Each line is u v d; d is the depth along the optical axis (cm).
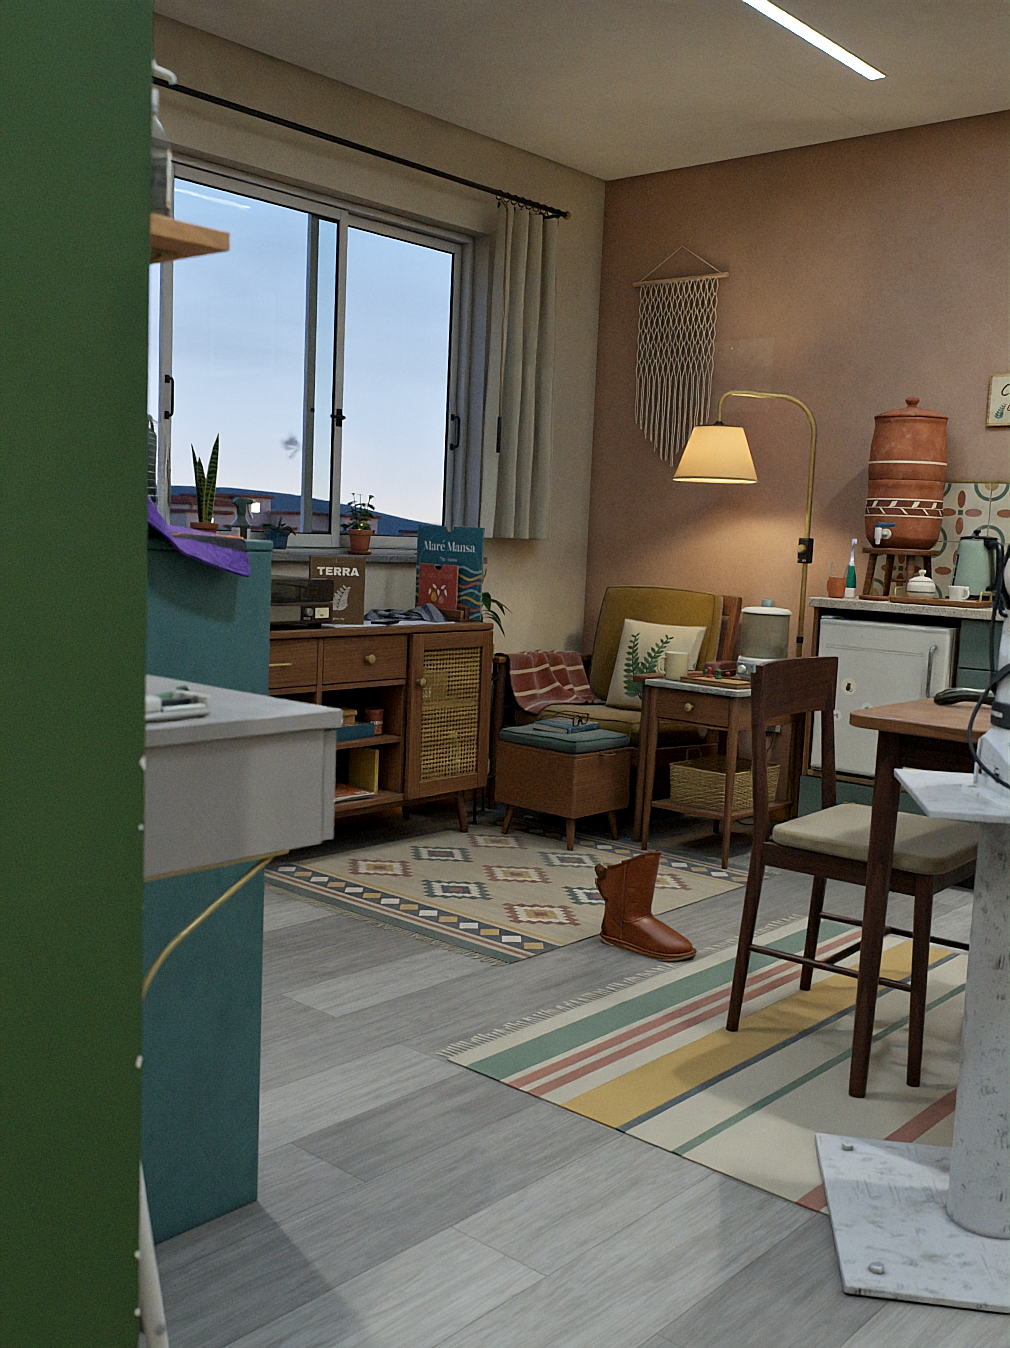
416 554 492.5
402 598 479.2
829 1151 228.3
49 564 106.3
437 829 466.2
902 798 421.3
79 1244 115.4
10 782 105.8
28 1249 111.7
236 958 198.5
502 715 500.0
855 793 432.0
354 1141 228.2
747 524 505.5
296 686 394.2
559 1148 228.8
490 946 336.5
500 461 497.0
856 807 300.4
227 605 190.2
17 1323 111.7
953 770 238.5
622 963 328.9
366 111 442.0
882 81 407.2
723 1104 248.4
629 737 462.2
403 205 458.9
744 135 467.4
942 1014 301.1
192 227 122.1
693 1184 218.0
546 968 322.7
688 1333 177.2
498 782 457.9
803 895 399.1
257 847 136.4
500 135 479.4
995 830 197.3
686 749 477.9
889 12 354.3
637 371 535.0
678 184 516.9
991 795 193.5
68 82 103.1
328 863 411.8
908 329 458.6
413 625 427.8
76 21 103.0
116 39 105.7
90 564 109.1
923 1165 224.6
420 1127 234.6
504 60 402.6
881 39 373.4
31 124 101.2
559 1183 216.5
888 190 460.4
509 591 522.9
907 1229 203.3
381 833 456.6
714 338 510.2
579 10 361.6
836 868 268.6
